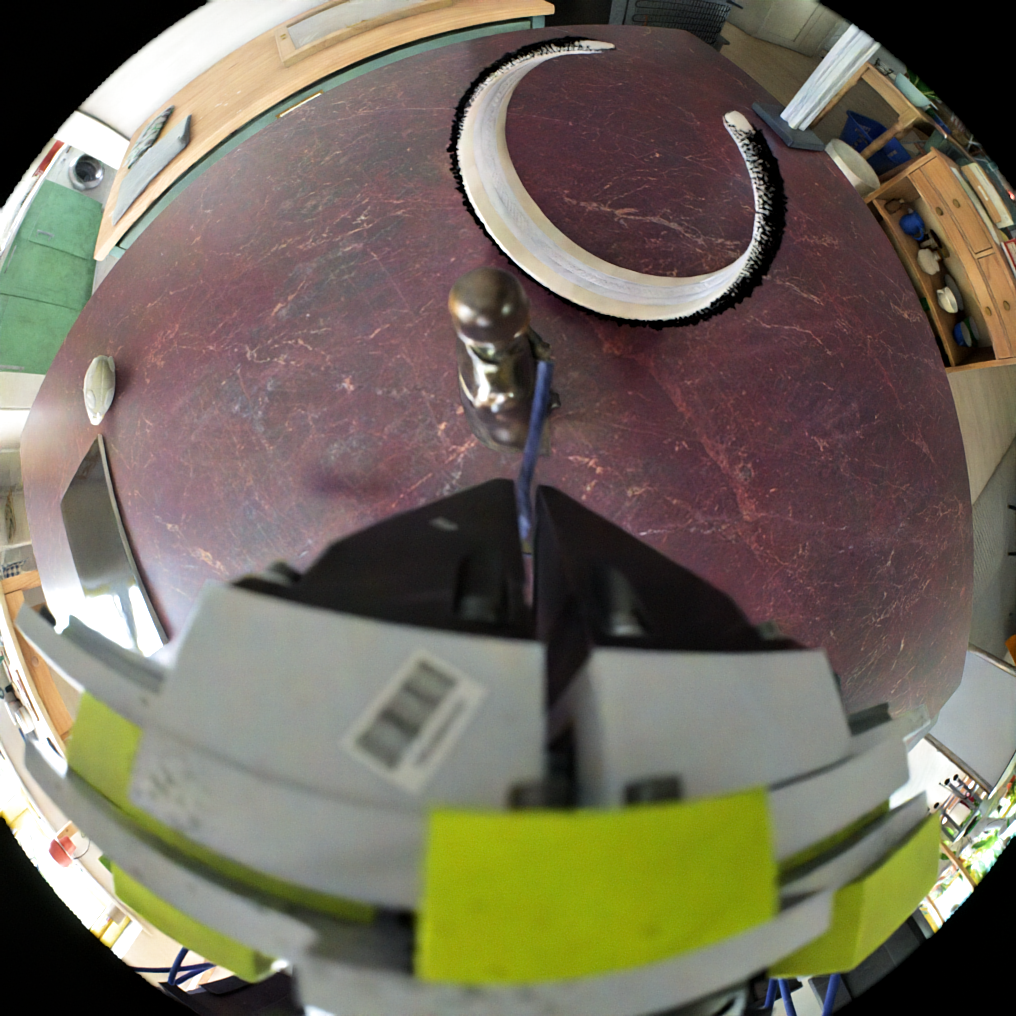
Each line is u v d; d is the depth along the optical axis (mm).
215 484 234
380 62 233
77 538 242
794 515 223
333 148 203
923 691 235
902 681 234
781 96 765
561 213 208
